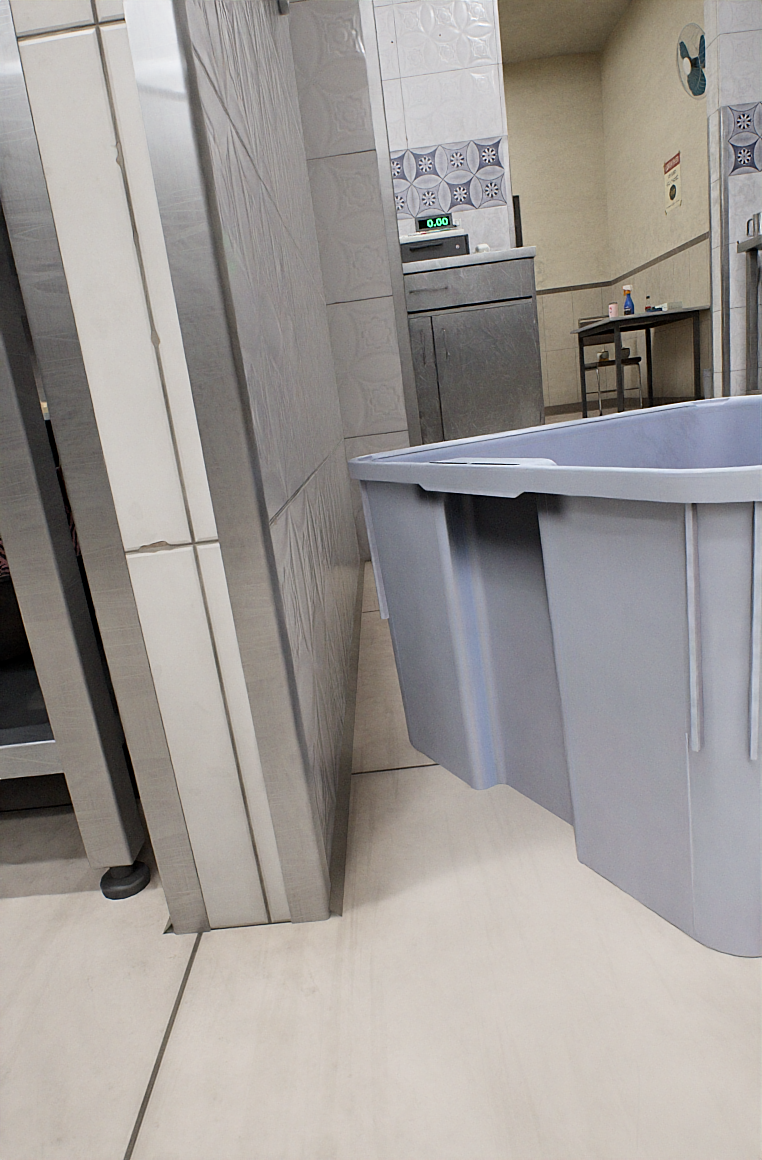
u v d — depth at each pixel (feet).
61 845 2.264
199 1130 1.277
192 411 1.465
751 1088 1.220
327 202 5.090
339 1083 1.336
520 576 1.918
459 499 2.020
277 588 1.621
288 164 3.418
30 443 1.659
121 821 1.907
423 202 11.061
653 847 1.595
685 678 1.378
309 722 1.896
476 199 11.047
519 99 21.961
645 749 1.531
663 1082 1.254
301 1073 1.367
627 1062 1.301
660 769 1.507
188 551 1.542
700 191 16.534
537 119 22.104
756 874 1.423
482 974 1.548
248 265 1.802
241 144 1.928
